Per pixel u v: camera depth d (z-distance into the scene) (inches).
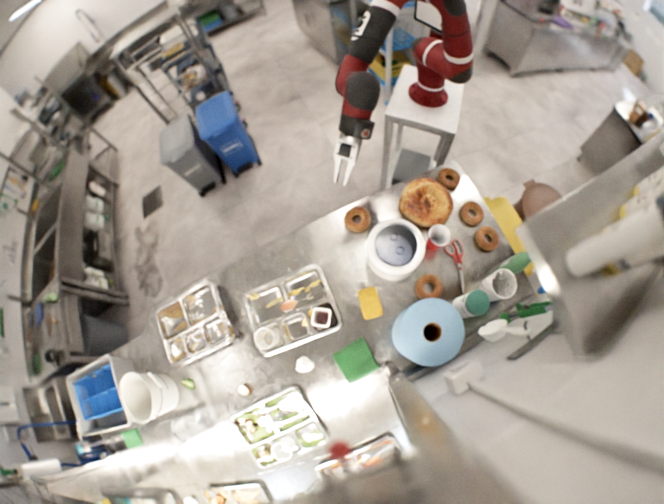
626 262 10.27
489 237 39.60
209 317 38.25
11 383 31.99
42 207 60.90
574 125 82.19
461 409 16.79
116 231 91.49
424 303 30.39
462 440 9.52
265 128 93.41
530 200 50.57
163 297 81.45
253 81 102.43
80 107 101.16
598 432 5.23
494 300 35.41
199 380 38.85
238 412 36.00
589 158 70.18
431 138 85.16
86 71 85.21
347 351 37.50
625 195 13.05
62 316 47.88
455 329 29.28
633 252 7.47
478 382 18.17
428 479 8.48
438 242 40.09
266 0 131.85
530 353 18.64
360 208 41.37
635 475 2.54
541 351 17.44
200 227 85.95
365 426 35.01
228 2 107.81
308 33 96.74
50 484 16.07
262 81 101.60
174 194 91.15
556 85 88.83
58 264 51.53
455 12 18.91
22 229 53.45
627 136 47.29
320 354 38.20
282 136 91.38
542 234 13.28
